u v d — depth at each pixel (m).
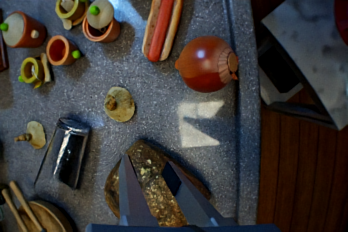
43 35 0.396
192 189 0.158
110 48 0.365
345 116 0.367
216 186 0.347
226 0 0.280
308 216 1.083
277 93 0.917
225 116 0.321
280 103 0.810
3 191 0.458
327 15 0.340
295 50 0.384
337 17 0.325
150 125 0.367
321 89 0.378
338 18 0.325
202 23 0.304
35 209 0.497
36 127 0.446
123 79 0.368
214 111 0.326
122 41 0.355
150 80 0.352
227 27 0.293
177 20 0.294
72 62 0.387
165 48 0.302
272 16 0.386
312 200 1.061
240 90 0.280
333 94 0.370
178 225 0.307
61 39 0.350
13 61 0.453
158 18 0.294
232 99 0.313
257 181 0.294
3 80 0.476
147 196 0.301
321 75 0.373
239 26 0.262
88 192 0.443
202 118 0.335
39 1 0.398
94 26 0.314
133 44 0.349
